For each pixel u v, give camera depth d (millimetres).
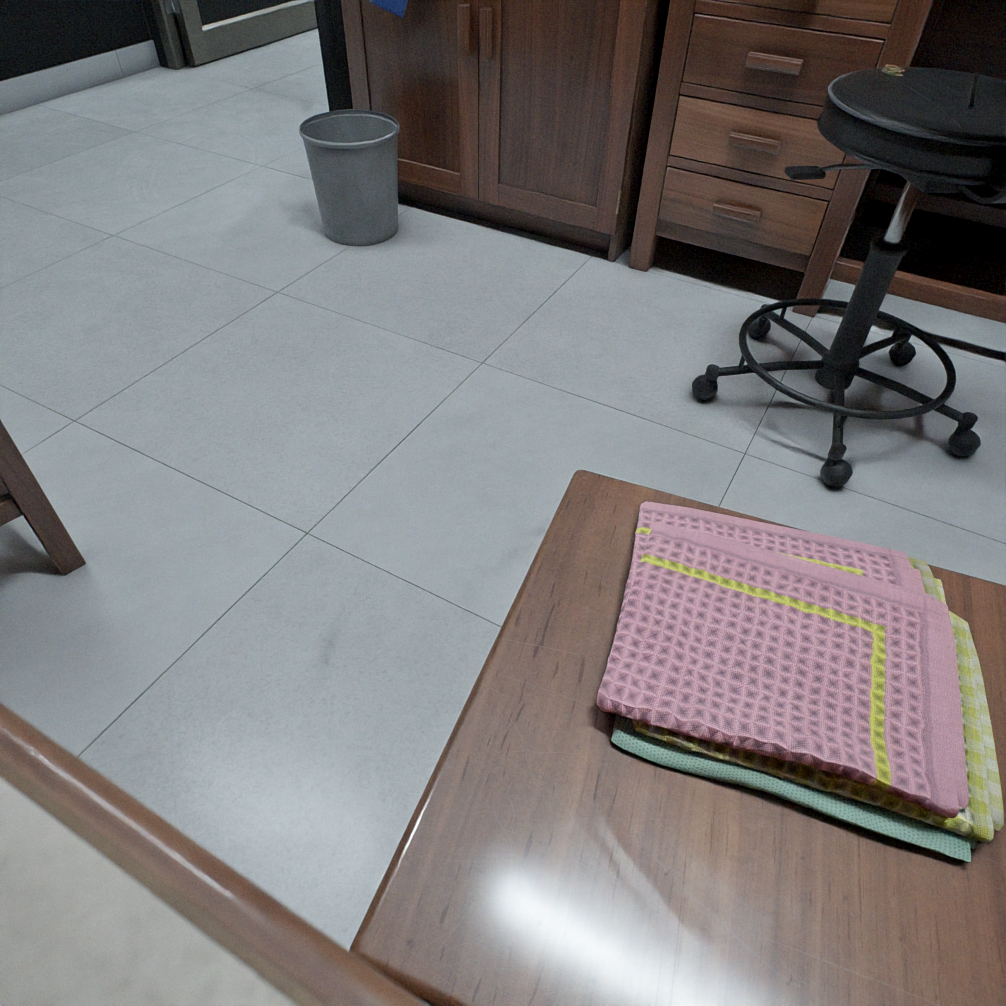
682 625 381
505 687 379
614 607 416
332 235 2012
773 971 291
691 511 458
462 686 1052
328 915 839
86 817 86
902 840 322
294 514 1287
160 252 1966
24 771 89
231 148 2508
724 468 1395
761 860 321
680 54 1580
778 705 348
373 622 1128
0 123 2637
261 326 1716
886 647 375
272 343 1667
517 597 422
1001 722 370
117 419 1464
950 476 1391
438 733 1000
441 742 991
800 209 1654
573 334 1718
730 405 1535
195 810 920
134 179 2306
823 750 325
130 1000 73
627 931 300
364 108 2042
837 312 1812
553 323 1750
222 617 1129
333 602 1153
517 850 322
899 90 1126
